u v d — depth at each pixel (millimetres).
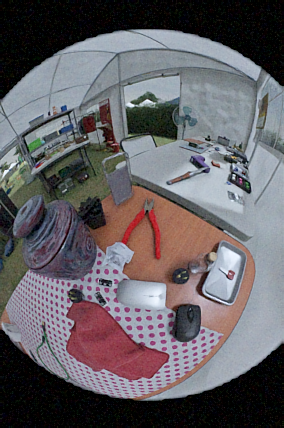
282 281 71
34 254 99
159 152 673
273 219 221
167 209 344
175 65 507
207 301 169
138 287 186
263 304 87
